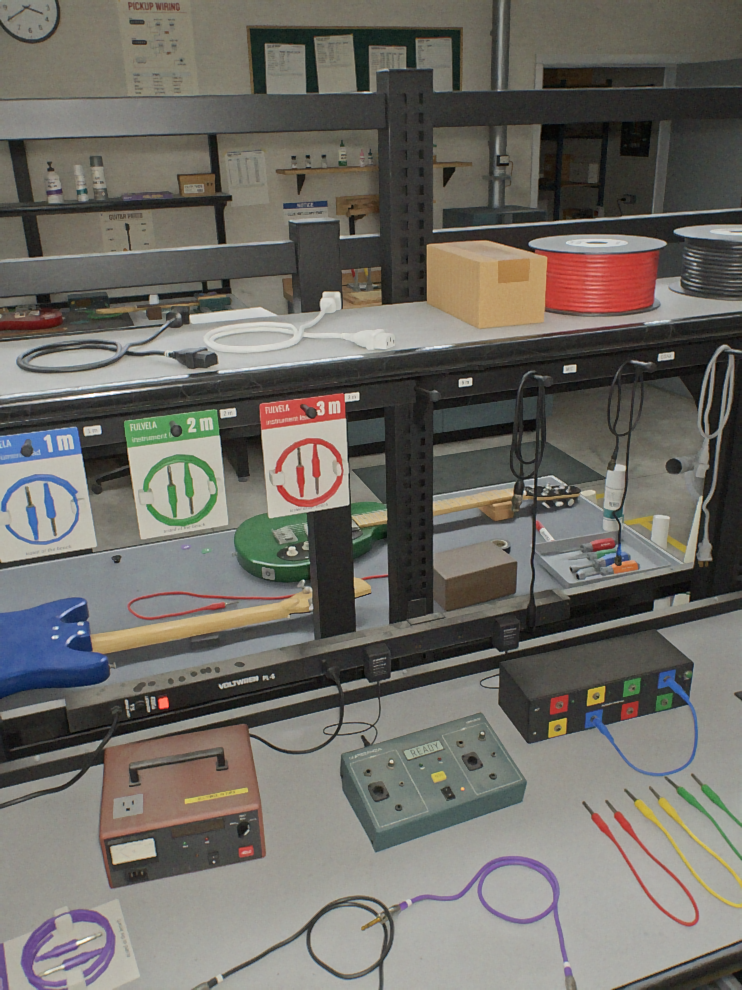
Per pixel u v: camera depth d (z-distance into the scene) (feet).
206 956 3.667
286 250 4.473
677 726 4.964
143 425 4.157
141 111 3.806
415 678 5.324
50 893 3.992
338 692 5.171
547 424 17.759
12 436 3.976
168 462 4.210
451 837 4.240
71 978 3.480
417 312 4.273
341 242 4.556
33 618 5.772
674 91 4.636
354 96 4.088
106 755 4.322
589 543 6.909
